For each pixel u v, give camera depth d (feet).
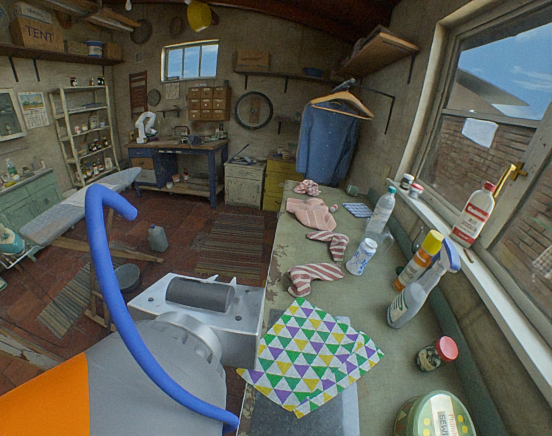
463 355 0.917
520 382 0.438
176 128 7.845
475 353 0.850
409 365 1.039
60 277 3.651
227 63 6.020
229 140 7.952
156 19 4.601
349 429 0.697
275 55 5.716
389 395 0.862
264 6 3.730
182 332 0.352
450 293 1.374
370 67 3.475
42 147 3.945
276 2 3.616
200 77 6.636
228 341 0.458
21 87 2.440
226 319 0.496
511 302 0.788
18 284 2.801
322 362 1.095
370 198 3.696
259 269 5.579
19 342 1.127
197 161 8.784
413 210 2.302
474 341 0.908
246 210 8.327
